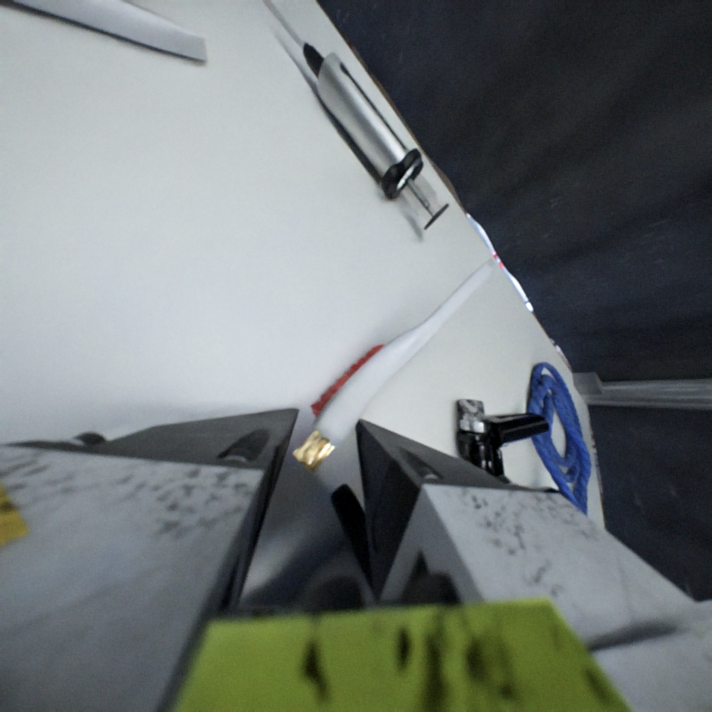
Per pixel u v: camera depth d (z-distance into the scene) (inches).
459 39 7.98
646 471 12.23
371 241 6.49
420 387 5.99
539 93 8.21
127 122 3.60
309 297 4.72
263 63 5.91
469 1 7.29
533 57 7.53
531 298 14.25
